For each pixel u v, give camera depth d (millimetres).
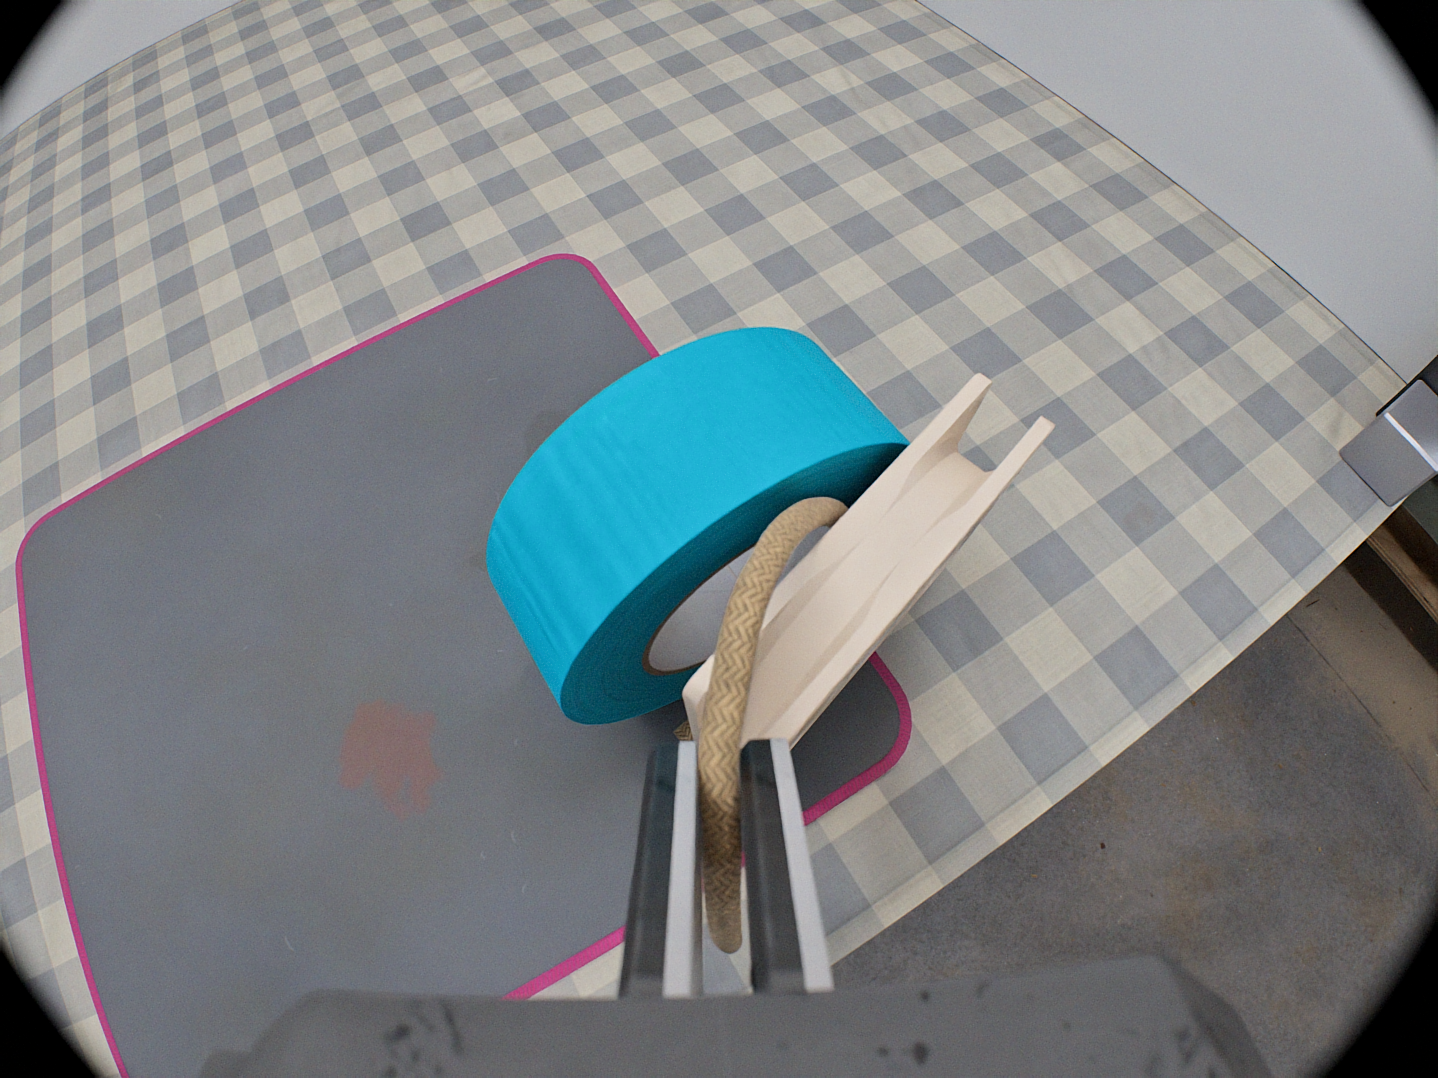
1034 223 389
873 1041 63
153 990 234
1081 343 349
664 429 175
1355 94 283
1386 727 959
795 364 194
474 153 442
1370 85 273
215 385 367
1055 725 268
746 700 127
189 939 243
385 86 487
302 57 519
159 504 332
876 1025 65
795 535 150
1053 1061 59
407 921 246
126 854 257
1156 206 393
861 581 169
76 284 417
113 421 361
